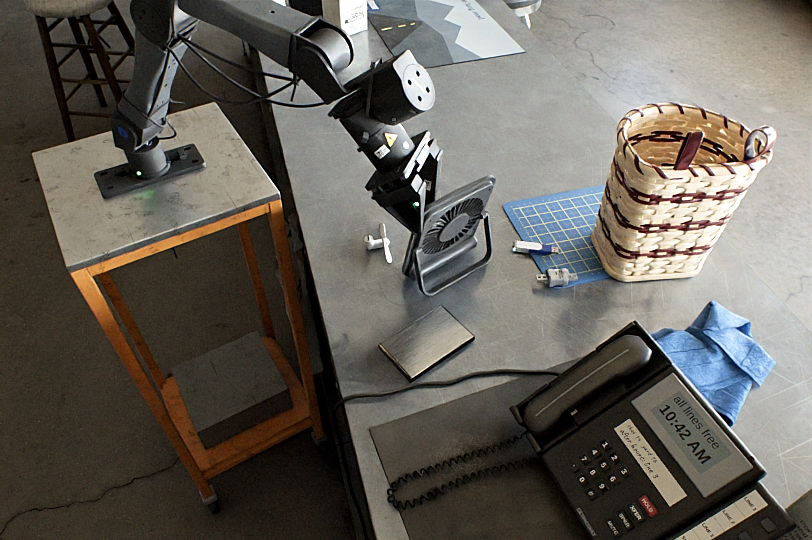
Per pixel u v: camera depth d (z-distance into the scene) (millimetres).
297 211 1091
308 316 1432
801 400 833
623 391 722
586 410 737
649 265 956
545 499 730
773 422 809
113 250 972
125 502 1718
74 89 2834
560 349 887
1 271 2324
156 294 2254
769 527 591
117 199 1058
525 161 1201
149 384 1223
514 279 982
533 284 975
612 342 734
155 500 1723
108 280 1402
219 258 2387
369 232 1054
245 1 742
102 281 1395
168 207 1045
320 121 1290
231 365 1663
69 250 970
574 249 1028
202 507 1711
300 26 726
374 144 772
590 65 3491
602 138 1259
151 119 958
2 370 2017
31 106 3121
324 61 712
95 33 2522
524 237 1047
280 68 1443
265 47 743
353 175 1164
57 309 2199
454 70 1447
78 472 1777
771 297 962
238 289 2276
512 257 1016
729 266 1008
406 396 829
